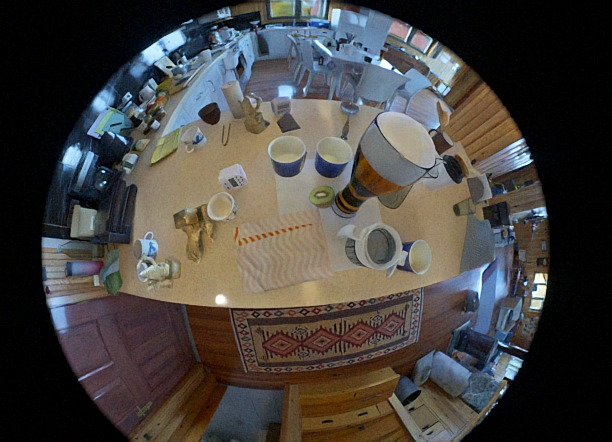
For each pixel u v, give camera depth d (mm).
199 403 748
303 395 1003
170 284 333
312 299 338
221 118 360
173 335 995
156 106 270
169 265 306
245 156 352
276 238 337
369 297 337
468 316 1191
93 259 314
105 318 346
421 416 520
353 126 355
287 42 910
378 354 1195
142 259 224
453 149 356
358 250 258
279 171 317
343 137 349
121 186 260
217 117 329
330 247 339
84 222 206
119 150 305
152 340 722
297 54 800
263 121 321
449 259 339
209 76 497
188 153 355
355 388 993
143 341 631
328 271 329
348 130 344
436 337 1193
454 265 338
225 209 340
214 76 550
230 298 339
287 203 343
